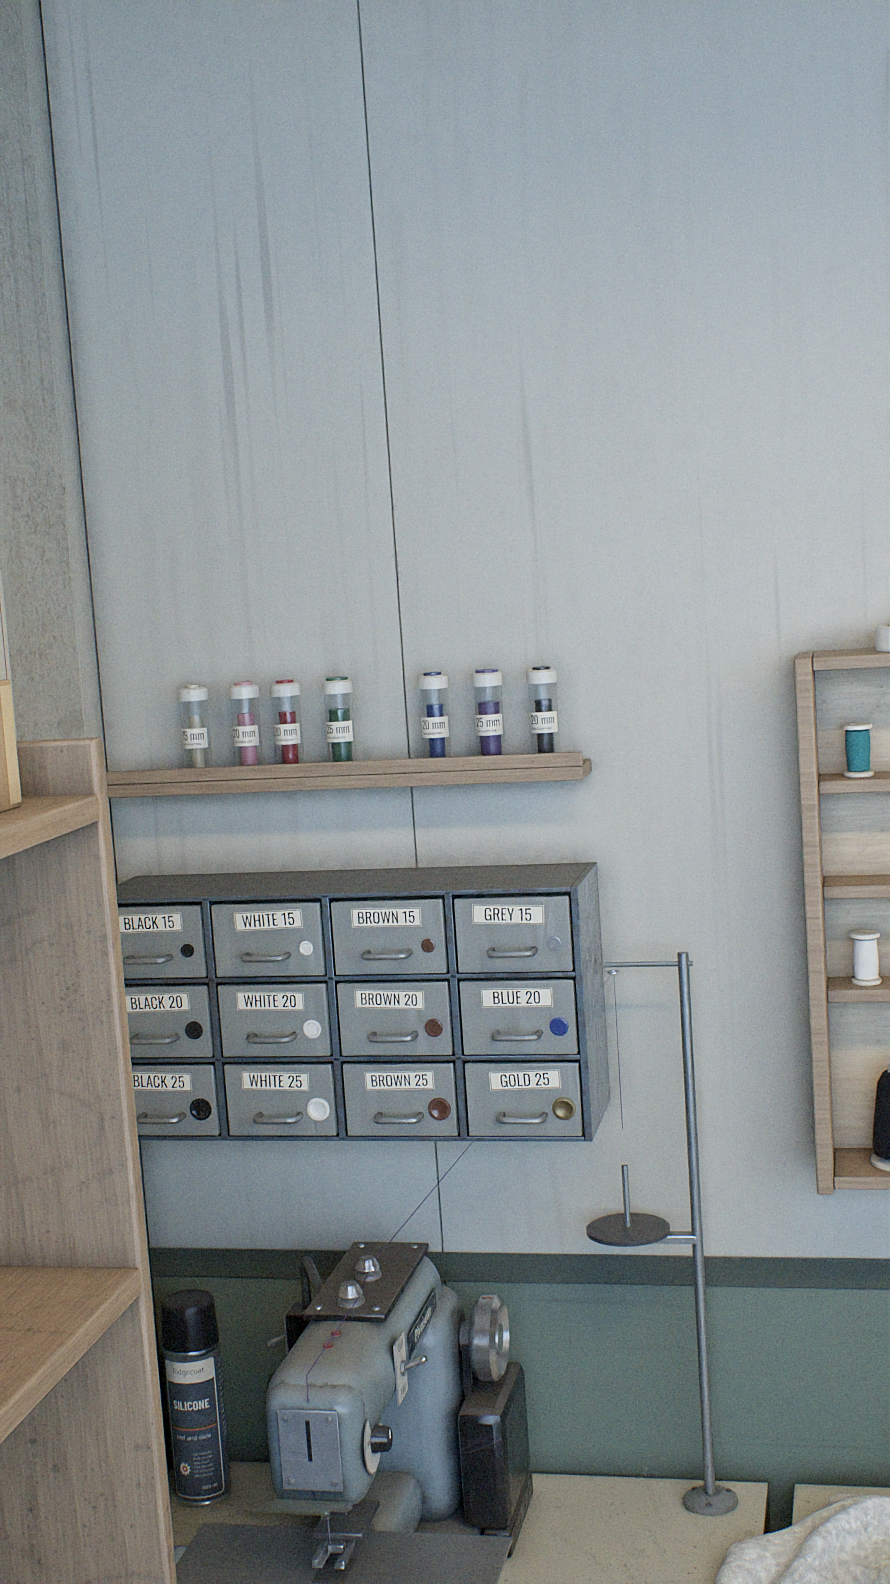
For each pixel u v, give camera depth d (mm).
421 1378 2016
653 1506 2108
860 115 1941
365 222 2061
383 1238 2215
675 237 1995
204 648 2164
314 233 2074
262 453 2119
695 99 1973
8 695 1329
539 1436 2207
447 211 2041
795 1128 2096
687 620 2046
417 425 2079
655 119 1984
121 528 2165
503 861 2124
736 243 1983
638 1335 2166
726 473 2017
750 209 1976
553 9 1990
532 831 2113
